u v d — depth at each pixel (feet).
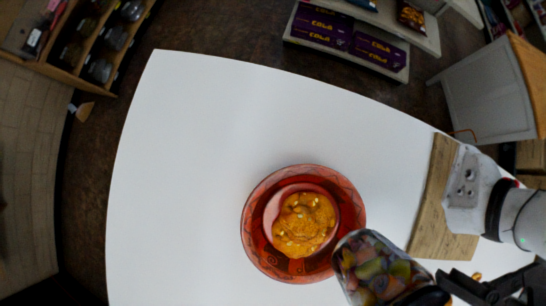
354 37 3.417
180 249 1.107
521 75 1.373
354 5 2.595
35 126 2.732
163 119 1.138
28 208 2.646
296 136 1.134
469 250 1.059
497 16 3.570
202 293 1.095
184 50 4.239
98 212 4.080
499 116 2.158
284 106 1.141
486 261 1.091
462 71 2.845
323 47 3.768
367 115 1.140
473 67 2.499
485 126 2.585
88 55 2.740
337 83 4.203
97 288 3.975
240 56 4.227
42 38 1.468
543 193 0.357
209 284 1.099
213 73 1.149
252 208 0.945
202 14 4.283
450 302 0.240
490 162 0.840
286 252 1.001
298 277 0.934
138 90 1.147
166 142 1.133
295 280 0.924
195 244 1.109
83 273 3.989
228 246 1.110
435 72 4.234
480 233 0.781
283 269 0.966
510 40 1.319
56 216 3.864
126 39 3.865
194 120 1.138
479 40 4.325
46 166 3.378
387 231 1.112
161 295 1.092
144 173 1.125
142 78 1.150
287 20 4.268
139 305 1.085
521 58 1.243
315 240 0.864
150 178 1.124
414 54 4.249
